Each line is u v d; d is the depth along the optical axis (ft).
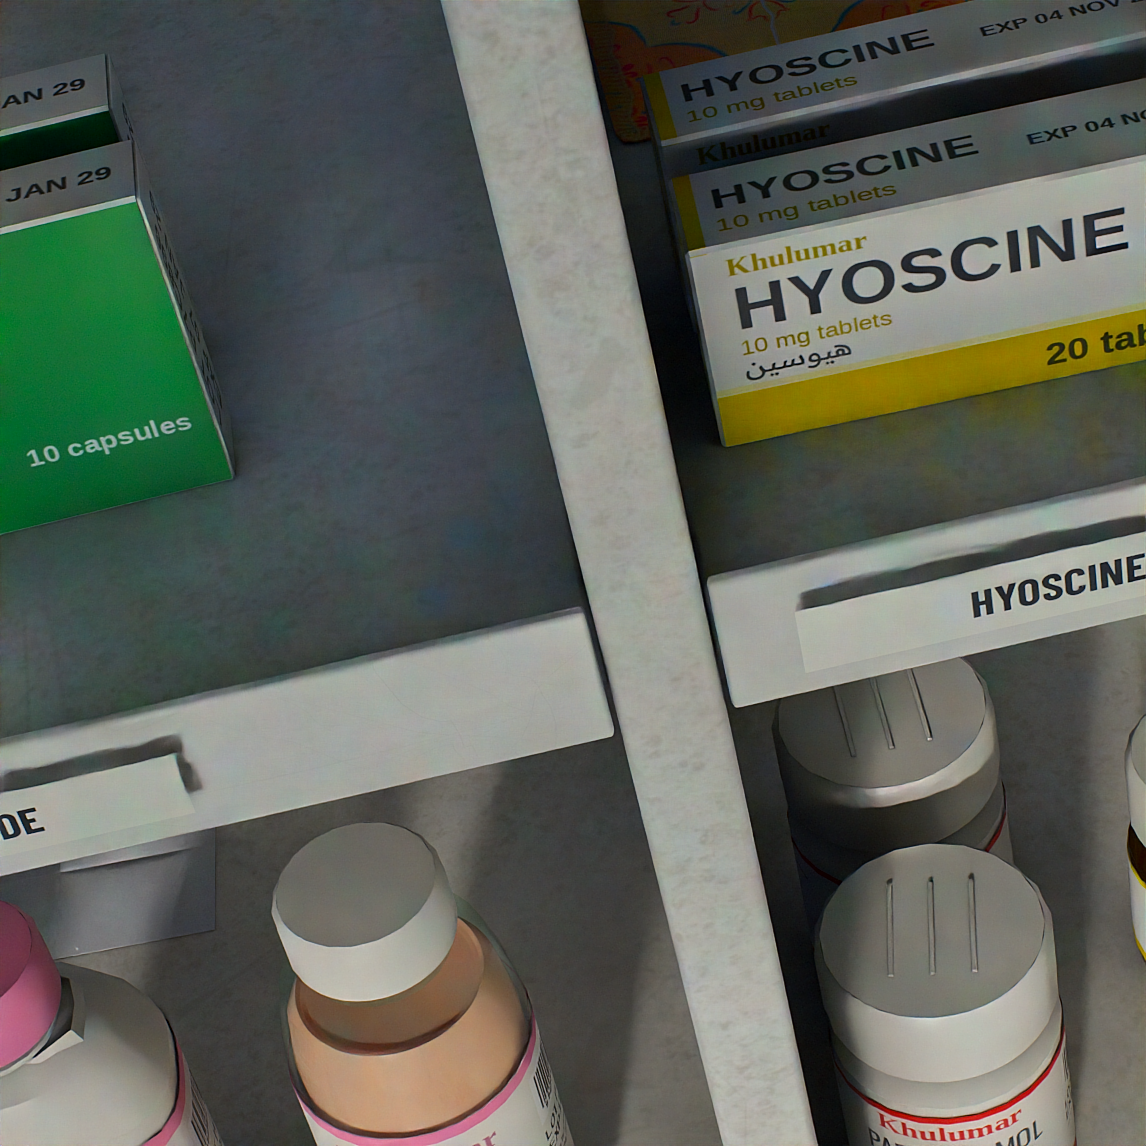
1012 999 2.016
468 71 1.293
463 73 1.295
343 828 2.006
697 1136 2.326
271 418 1.710
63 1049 1.944
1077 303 1.572
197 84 1.992
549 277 1.374
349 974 1.939
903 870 2.109
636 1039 2.408
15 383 1.606
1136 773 2.206
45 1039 1.937
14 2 2.119
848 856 2.248
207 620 1.592
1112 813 2.489
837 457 1.594
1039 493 1.544
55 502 1.666
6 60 2.062
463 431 1.669
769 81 1.624
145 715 1.533
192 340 1.620
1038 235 1.538
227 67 2.000
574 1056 2.407
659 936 2.483
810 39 1.647
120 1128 1.958
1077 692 2.598
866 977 2.045
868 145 1.563
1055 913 2.422
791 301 1.551
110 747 1.544
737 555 1.552
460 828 2.616
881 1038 2.035
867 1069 2.100
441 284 1.775
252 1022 2.496
